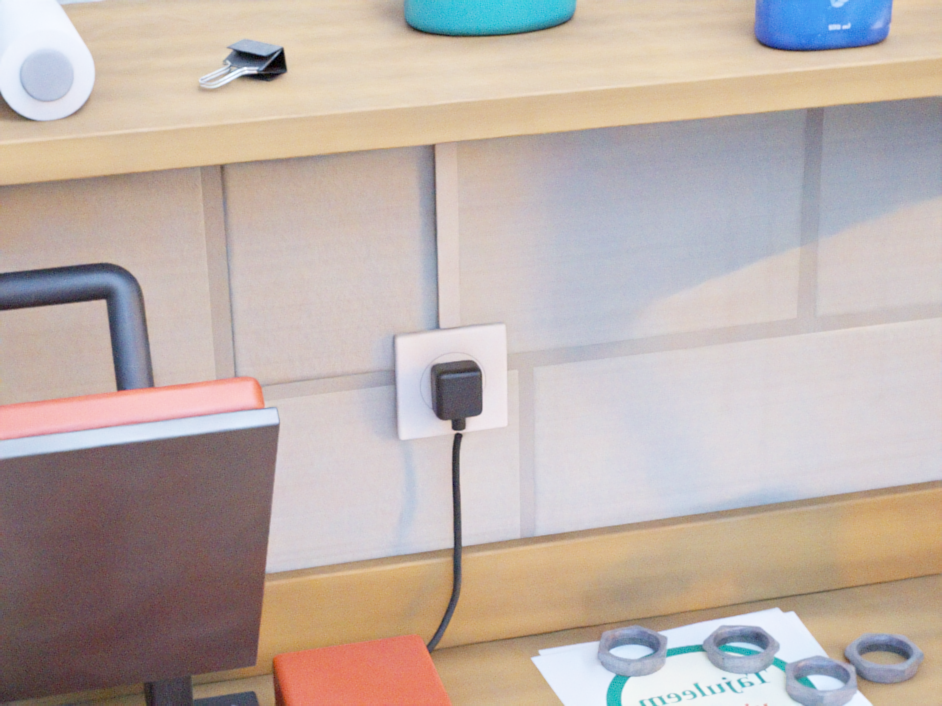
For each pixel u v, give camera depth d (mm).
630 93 1219
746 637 1656
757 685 1604
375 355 1576
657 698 1590
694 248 1609
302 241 1528
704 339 1642
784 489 1709
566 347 1615
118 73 1258
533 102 1206
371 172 1521
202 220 1505
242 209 1507
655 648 1649
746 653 1645
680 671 1623
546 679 1618
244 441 1176
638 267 1603
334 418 1588
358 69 1255
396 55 1282
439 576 1636
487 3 1305
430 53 1285
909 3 1374
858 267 1650
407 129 1193
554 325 1603
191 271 1517
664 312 1623
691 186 1589
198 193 1497
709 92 1230
